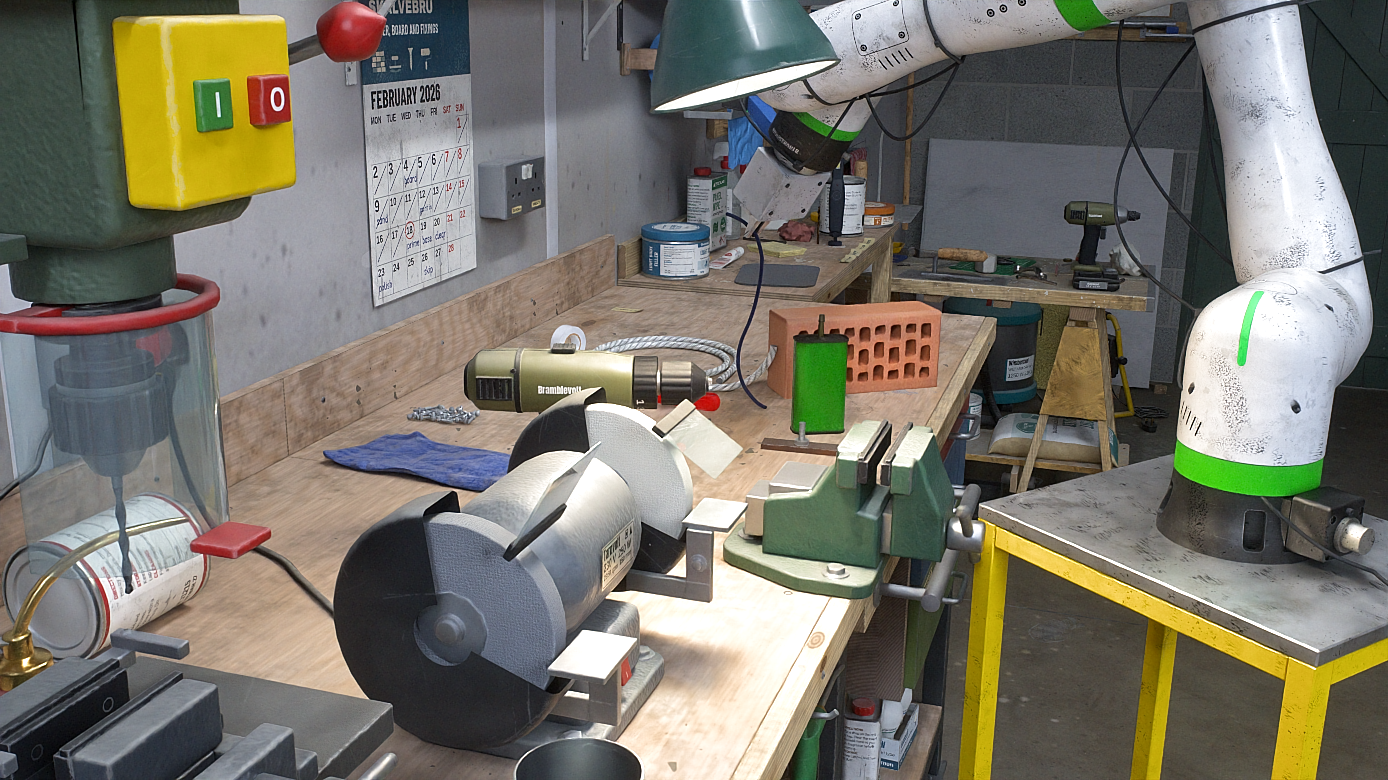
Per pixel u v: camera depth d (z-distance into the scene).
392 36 1.809
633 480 1.149
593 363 1.271
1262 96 1.390
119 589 1.126
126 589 0.641
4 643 0.900
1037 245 5.250
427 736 0.928
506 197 2.087
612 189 2.628
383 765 0.614
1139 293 3.403
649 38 2.739
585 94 2.457
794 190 1.741
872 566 1.306
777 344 1.919
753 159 1.739
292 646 1.174
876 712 2.223
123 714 0.612
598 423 1.146
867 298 3.601
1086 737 2.764
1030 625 3.253
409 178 1.888
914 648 2.021
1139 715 1.682
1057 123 5.211
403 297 1.913
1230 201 1.440
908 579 1.978
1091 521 1.386
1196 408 1.303
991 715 1.488
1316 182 1.386
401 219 1.878
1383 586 1.241
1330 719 2.845
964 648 3.134
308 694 0.725
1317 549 1.256
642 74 2.721
